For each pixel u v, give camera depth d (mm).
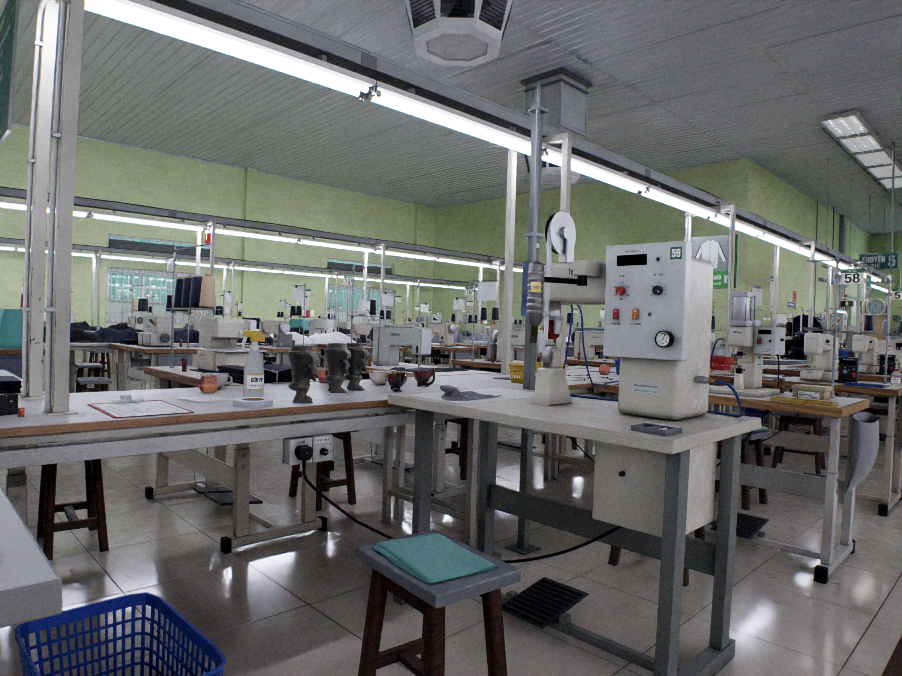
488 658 1494
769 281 13792
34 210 1972
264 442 5118
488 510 2550
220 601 2192
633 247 1812
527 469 2820
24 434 1497
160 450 1743
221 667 1332
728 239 5158
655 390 1799
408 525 3136
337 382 2475
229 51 2241
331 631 2014
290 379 2859
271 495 3578
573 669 1826
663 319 1742
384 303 7426
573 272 1953
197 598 2206
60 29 1675
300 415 2099
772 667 1837
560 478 4222
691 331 1803
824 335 3821
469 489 2718
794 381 3814
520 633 2044
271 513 3242
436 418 2508
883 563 2701
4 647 1780
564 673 1803
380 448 4538
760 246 13313
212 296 3010
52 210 1685
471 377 3427
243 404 1980
